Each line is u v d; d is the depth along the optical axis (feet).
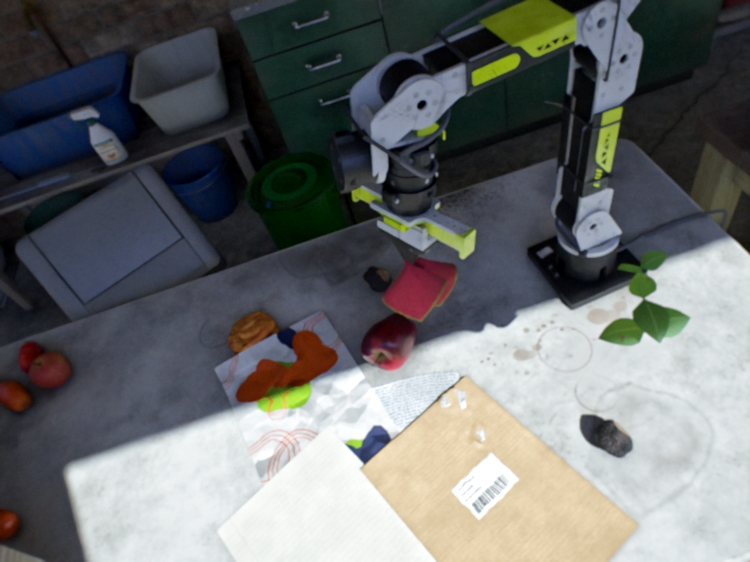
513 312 2.879
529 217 3.297
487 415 2.522
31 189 6.496
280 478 2.544
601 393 2.488
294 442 2.652
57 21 6.750
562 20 1.751
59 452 2.905
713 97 7.418
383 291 3.162
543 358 2.667
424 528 2.254
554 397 2.525
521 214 3.328
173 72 7.272
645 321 1.640
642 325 1.639
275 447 2.657
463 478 2.355
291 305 3.242
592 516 2.150
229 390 2.930
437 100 1.775
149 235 4.053
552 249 3.033
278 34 5.668
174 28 7.163
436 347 2.839
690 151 6.835
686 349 2.536
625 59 1.956
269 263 3.518
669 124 7.246
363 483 2.445
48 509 2.694
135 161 6.371
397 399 2.688
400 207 2.093
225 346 3.144
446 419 2.549
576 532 2.125
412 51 6.183
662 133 7.160
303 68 6.003
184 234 4.140
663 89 7.757
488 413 2.527
